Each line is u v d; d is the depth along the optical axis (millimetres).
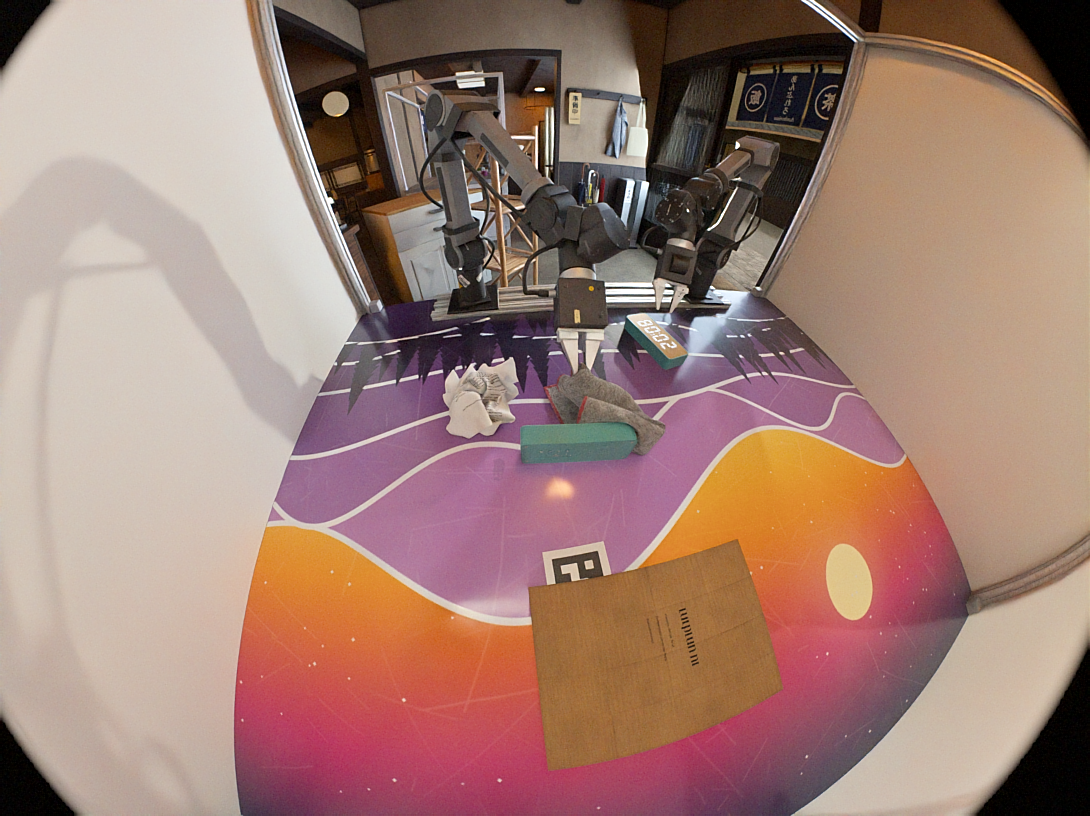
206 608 158
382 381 487
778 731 114
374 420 426
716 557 266
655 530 302
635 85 1620
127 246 104
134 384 132
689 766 116
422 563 283
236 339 278
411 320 624
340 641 212
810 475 322
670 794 97
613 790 112
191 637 123
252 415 304
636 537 298
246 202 258
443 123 299
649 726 154
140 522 117
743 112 1112
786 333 585
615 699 179
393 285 2021
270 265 334
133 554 99
